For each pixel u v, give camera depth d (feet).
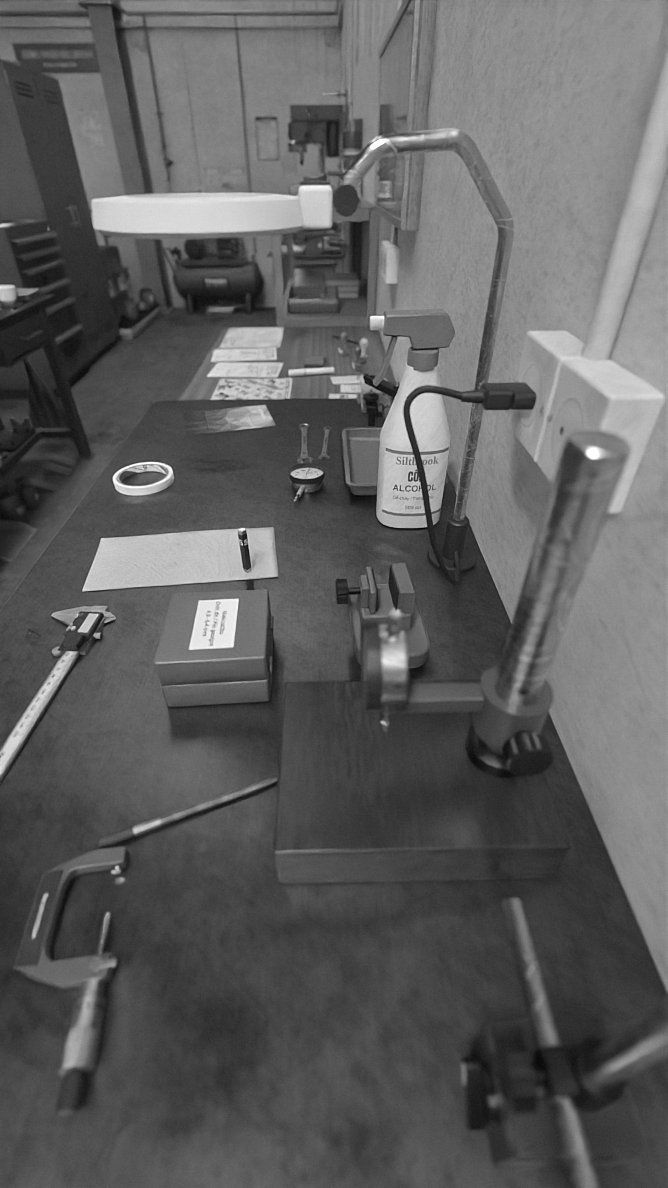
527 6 1.718
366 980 1.083
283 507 2.616
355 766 1.288
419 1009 1.045
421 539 2.382
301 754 1.315
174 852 1.289
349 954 1.119
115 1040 1.009
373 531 2.437
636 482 1.157
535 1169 0.876
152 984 1.079
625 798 1.220
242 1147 0.898
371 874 1.201
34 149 11.551
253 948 1.128
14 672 1.757
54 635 1.897
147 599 2.055
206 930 1.155
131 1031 1.020
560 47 1.488
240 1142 0.902
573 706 1.473
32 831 1.331
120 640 1.875
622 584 1.219
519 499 1.860
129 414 11.398
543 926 1.159
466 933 1.149
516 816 1.186
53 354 8.492
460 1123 0.919
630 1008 1.045
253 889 1.221
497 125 2.027
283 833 1.158
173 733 1.563
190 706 1.641
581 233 1.385
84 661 1.795
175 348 15.687
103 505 2.639
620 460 0.779
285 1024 1.027
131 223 1.280
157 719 1.603
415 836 1.152
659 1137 0.905
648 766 1.130
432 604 2.024
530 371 1.442
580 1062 0.769
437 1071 0.973
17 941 1.140
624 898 1.203
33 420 9.776
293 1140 0.904
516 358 1.867
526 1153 0.768
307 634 1.895
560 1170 0.875
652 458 1.099
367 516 2.544
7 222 11.412
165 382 13.135
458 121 2.598
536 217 1.673
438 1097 0.945
